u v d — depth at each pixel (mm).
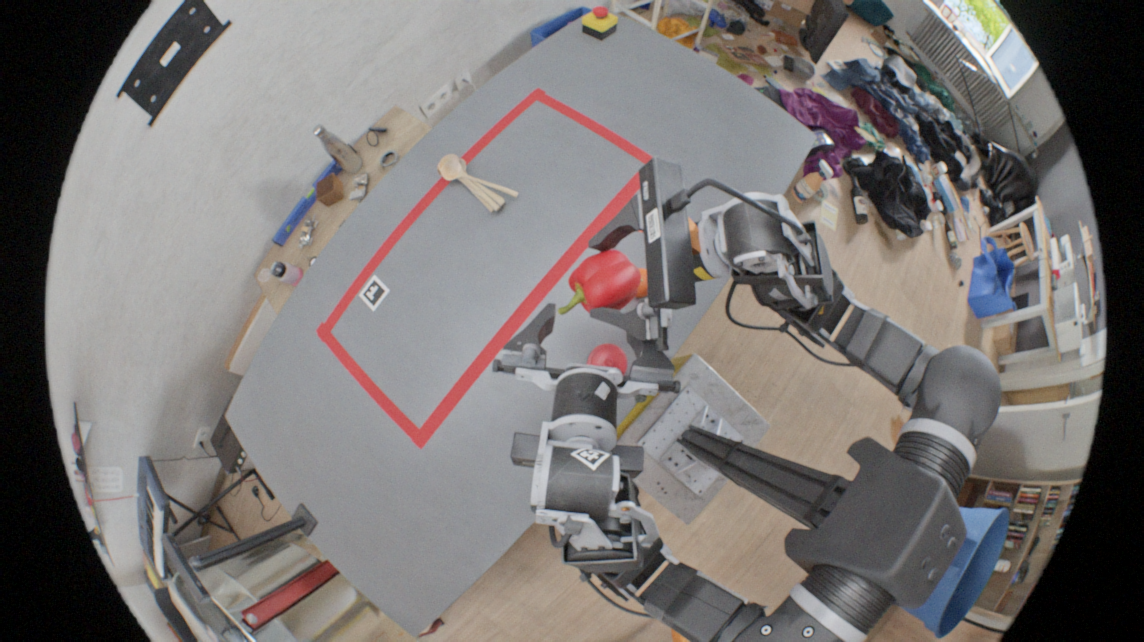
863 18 1851
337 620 554
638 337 355
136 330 541
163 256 579
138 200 392
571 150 697
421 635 1024
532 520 582
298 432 605
